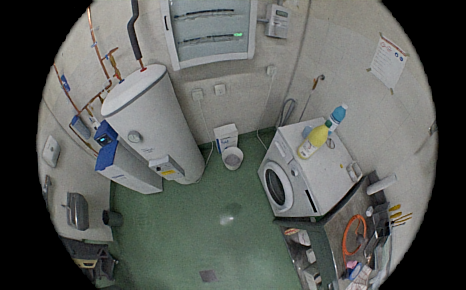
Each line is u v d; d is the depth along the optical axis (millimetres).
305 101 992
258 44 689
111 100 288
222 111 1181
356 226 287
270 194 1009
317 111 881
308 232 466
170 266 676
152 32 367
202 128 1285
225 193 1269
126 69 461
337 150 621
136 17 180
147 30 336
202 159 1278
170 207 1123
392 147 243
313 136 452
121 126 372
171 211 1097
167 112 552
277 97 1245
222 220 1093
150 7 206
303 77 897
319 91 782
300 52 781
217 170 1425
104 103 290
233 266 778
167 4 208
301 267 590
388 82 175
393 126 222
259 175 1349
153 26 335
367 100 382
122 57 373
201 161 1226
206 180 1348
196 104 1001
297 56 830
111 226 682
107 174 562
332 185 491
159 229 941
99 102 472
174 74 695
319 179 517
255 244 938
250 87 1036
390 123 242
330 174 529
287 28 532
